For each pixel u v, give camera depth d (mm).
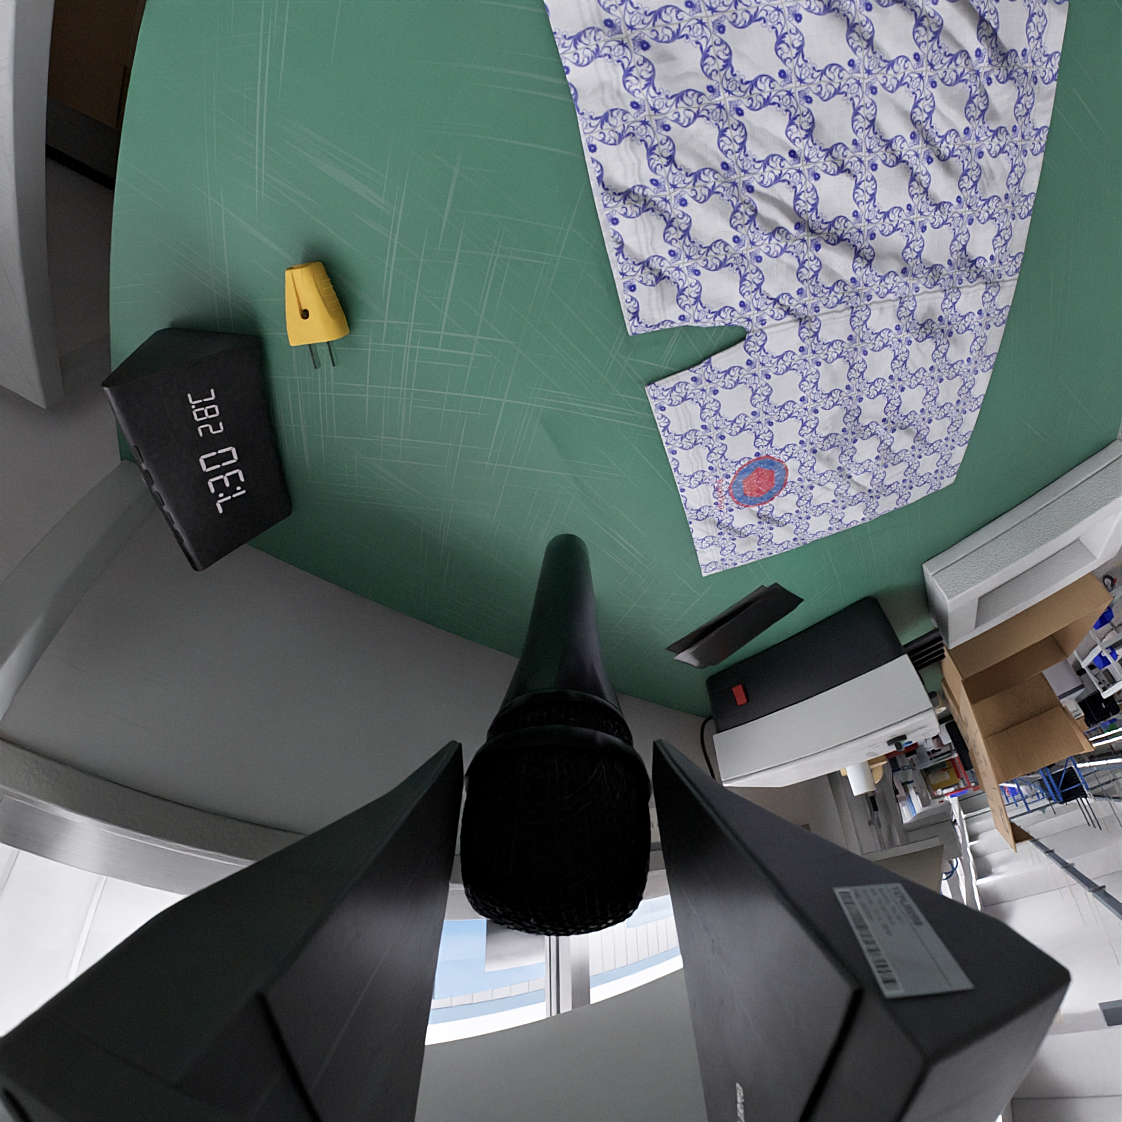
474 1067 158
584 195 146
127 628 246
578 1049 185
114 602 245
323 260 160
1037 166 89
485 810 73
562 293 185
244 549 366
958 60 68
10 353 175
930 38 65
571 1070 158
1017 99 71
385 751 365
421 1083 134
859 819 1229
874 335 185
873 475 269
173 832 193
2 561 179
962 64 68
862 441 246
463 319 194
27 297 152
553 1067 161
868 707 354
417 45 91
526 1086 140
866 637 388
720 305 184
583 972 421
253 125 103
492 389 228
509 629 437
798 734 406
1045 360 173
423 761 386
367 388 221
